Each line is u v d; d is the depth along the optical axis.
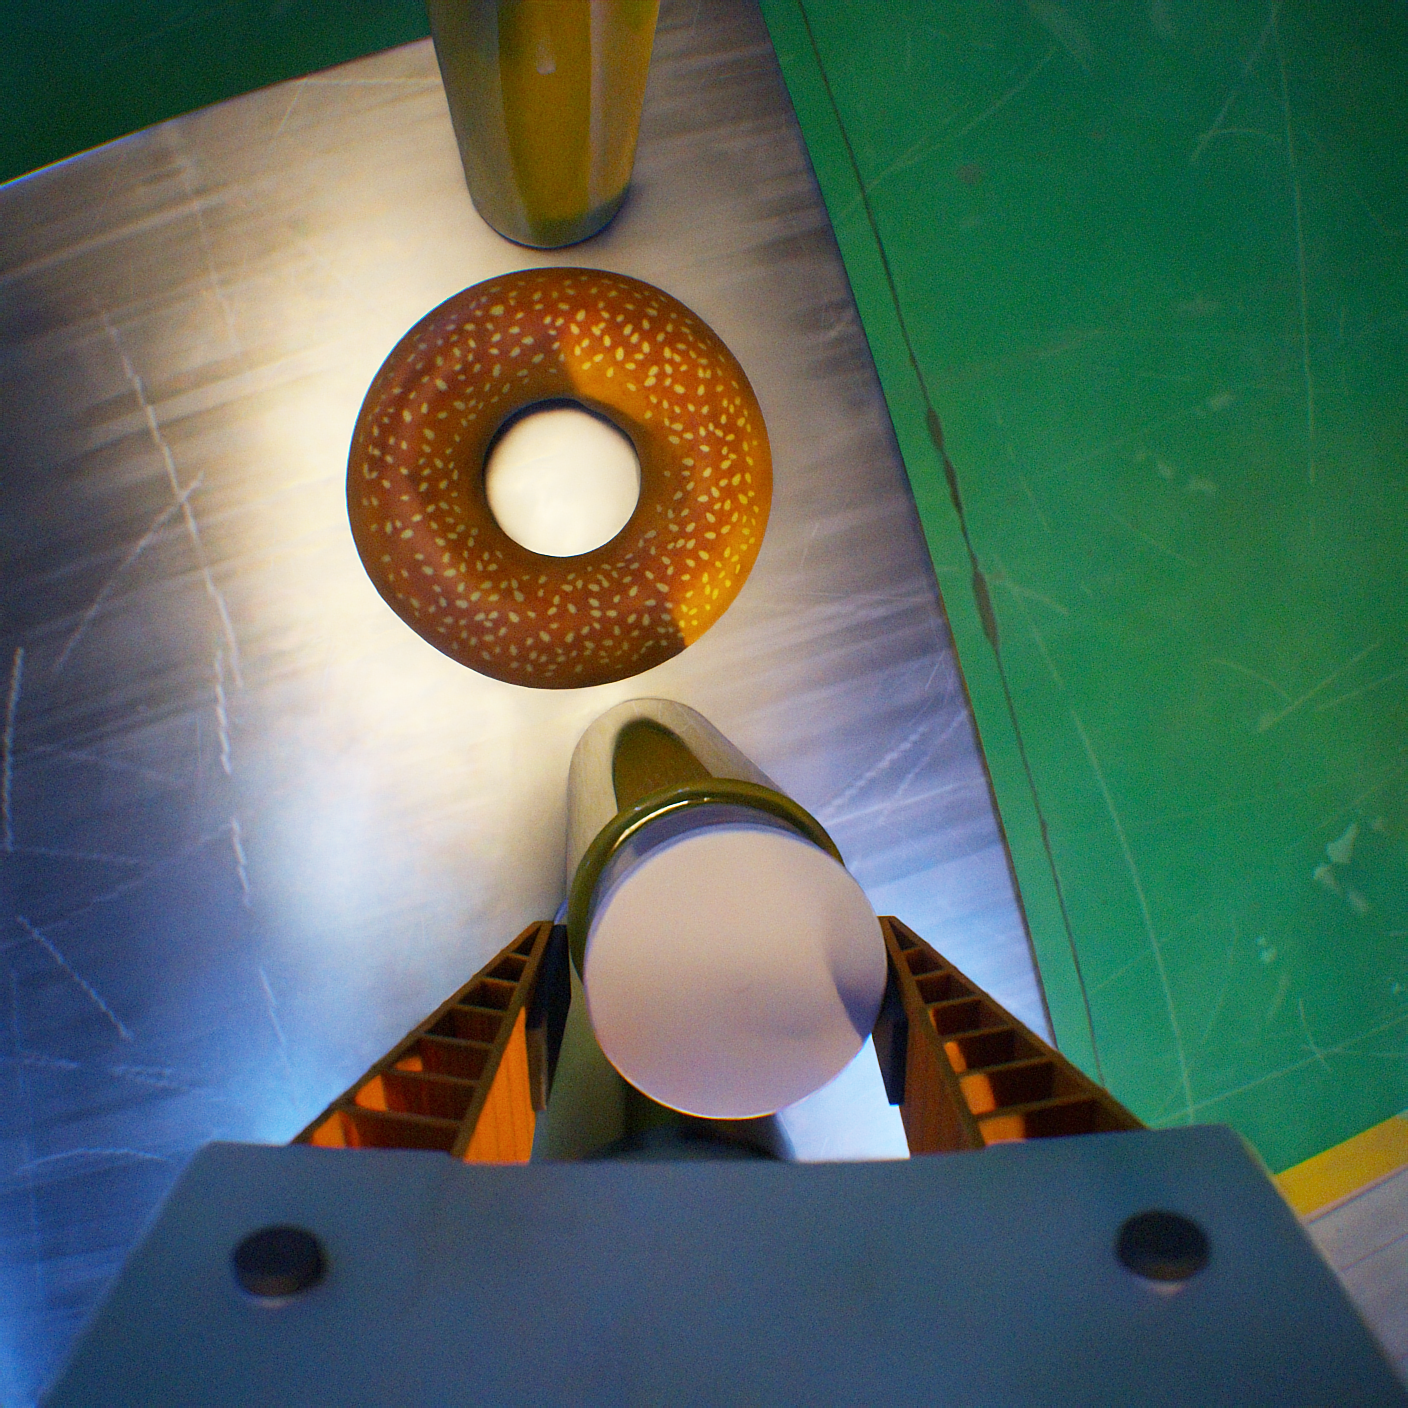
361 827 0.309
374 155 0.295
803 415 0.315
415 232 0.298
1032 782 1.173
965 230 1.123
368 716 0.307
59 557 0.293
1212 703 1.192
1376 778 1.225
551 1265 0.072
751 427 0.284
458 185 0.299
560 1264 0.072
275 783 0.305
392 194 0.297
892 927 0.176
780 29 1.085
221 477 0.297
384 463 0.268
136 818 0.301
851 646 0.321
